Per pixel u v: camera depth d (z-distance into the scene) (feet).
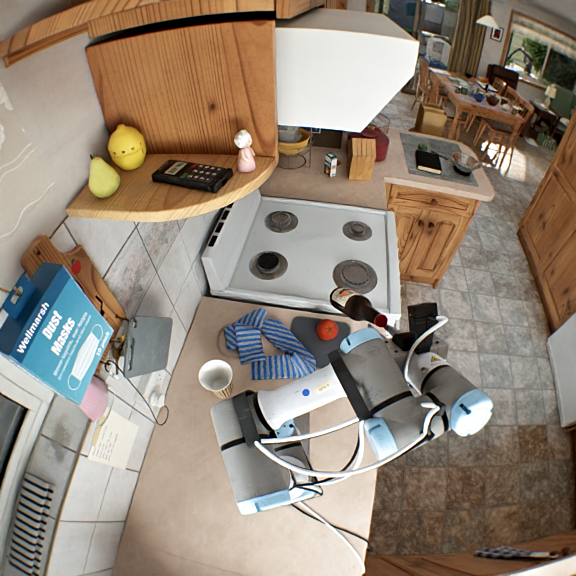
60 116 1.204
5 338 0.901
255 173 1.488
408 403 1.210
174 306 2.918
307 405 1.384
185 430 2.655
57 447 1.579
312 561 1.923
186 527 2.091
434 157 5.440
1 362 1.352
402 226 6.003
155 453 2.500
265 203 4.550
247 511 1.137
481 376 5.781
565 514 3.580
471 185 5.065
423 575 2.234
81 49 1.160
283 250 3.957
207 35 1.112
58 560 1.168
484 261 7.795
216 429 1.404
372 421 1.226
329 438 2.617
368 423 1.226
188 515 2.162
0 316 1.047
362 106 1.370
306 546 2.012
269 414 1.380
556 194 6.258
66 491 1.407
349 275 3.649
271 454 1.175
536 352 6.006
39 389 1.668
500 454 4.704
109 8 0.638
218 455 2.520
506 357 6.002
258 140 1.526
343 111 1.412
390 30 1.248
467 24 11.657
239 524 2.135
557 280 6.077
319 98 1.380
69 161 1.361
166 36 1.120
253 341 3.201
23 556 0.991
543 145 13.286
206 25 1.074
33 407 1.610
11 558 0.950
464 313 6.777
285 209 4.458
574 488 3.879
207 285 3.729
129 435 2.216
